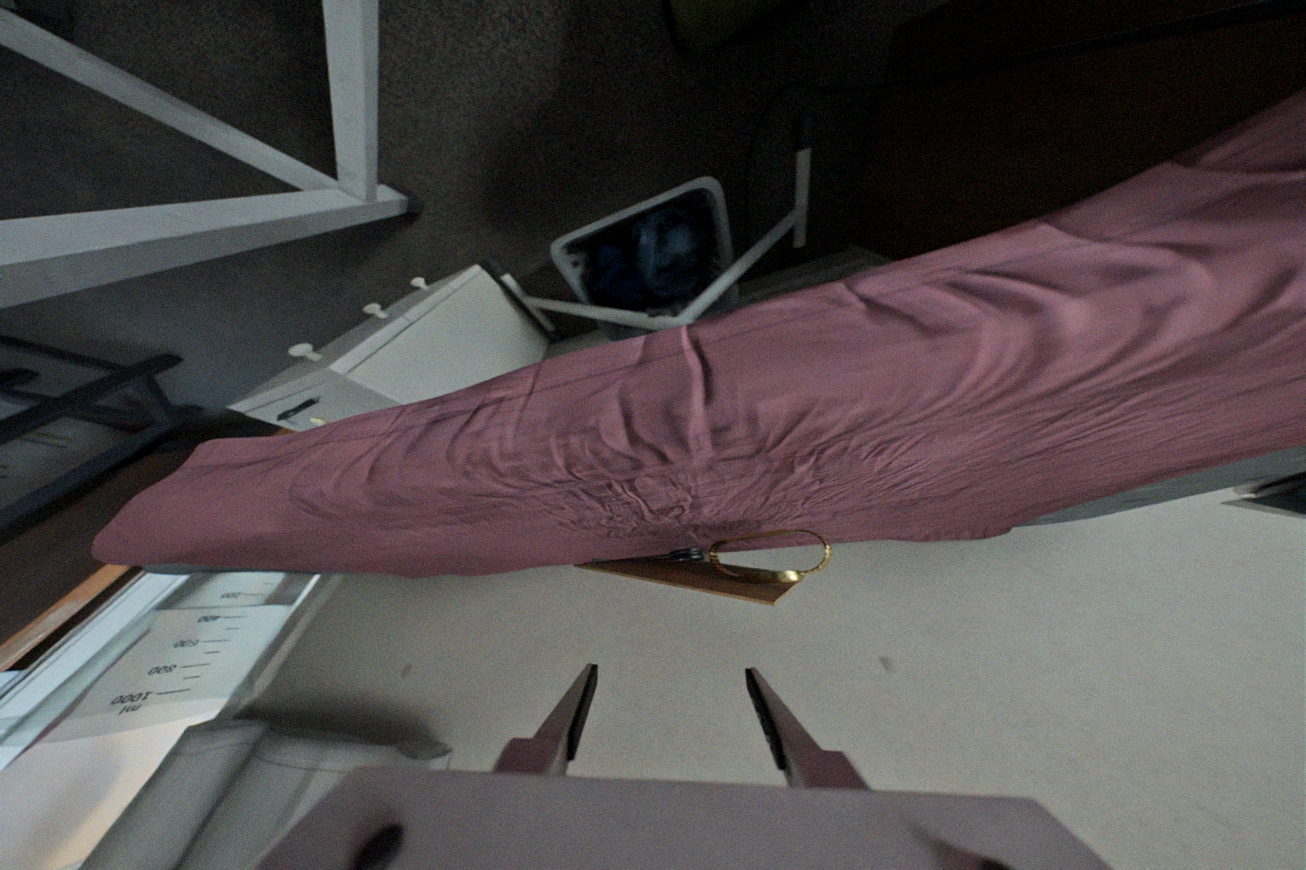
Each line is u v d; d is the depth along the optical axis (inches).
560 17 16.75
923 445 3.52
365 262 28.34
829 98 19.93
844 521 7.56
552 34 17.24
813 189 24.47
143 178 22.26
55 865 53.26
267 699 16.13
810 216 26.26
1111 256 2.00
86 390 31.51
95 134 20.13
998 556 10.22
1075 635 8.50
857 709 8.91
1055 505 6.76
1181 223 2.10
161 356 36.70
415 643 15.46
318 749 11.30
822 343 2.35
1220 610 7.98
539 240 27.18
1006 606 9.35
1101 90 10.41
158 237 10.41
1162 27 5.46
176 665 9.99
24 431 28.22
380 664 15.30
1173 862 6.09
